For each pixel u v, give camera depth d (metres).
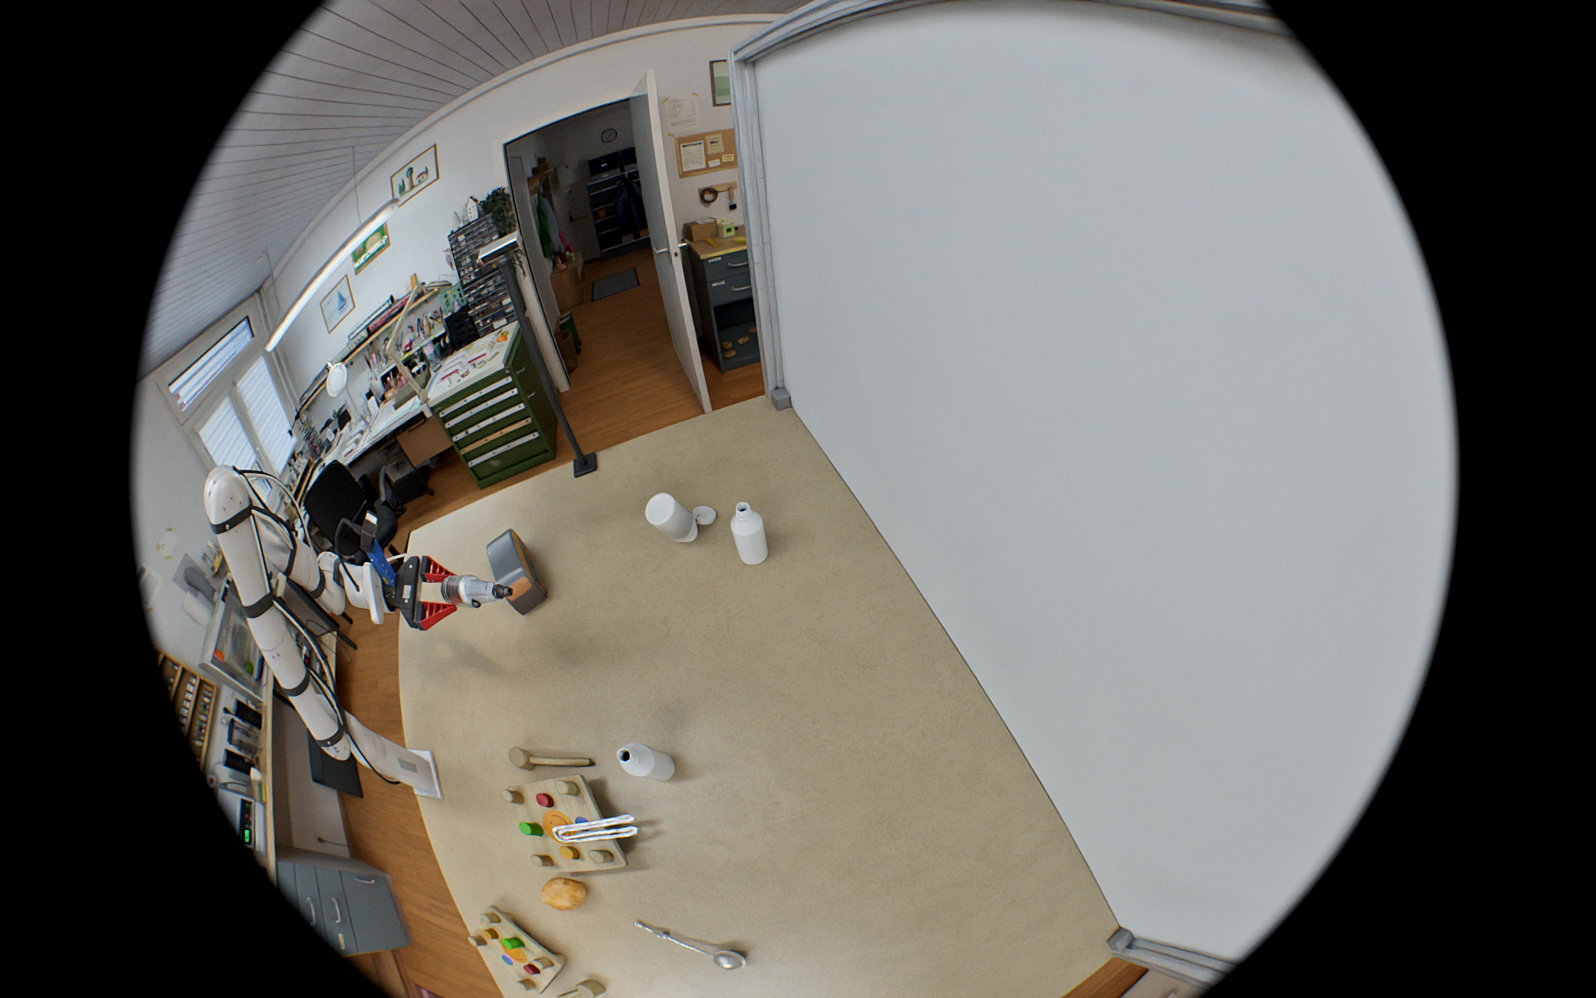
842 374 0.724
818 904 0.336
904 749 0.521
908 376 0.533
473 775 0.429
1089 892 0.205
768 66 0.465
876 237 0.471
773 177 0.662
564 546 0.816
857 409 0.717
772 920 0.312
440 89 0.602
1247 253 0.081
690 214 2.449
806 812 0.462
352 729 0.228
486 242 1.792
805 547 0.791
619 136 4.206
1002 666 0.505
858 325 0.607
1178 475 0.204
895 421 0.608
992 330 0.359
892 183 0.391
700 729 0.563
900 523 0.703
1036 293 0.288
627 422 2.557
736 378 2.780
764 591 0.733
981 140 0.249
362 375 1.789
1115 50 0.064
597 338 3.447
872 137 0.374
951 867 0.356
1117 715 0.283
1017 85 0.172
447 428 1.882
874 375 0.619
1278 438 0.100
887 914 0.306
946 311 0.412
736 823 0.450
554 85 1.314
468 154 1.344
